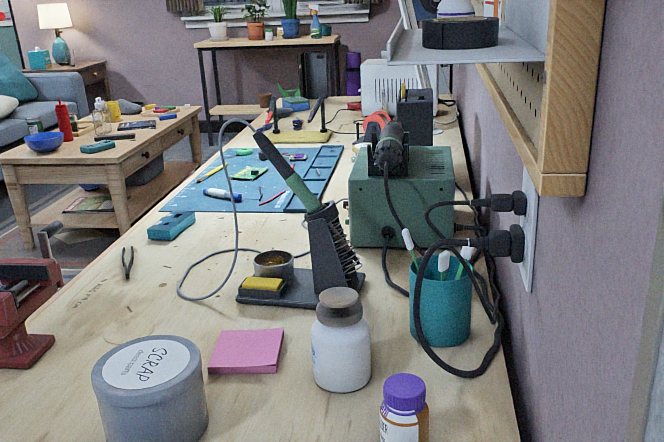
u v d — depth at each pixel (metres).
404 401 0.533
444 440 0.578
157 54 4.906
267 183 1.310
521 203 0.598
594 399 0.381
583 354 0.408
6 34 5.332
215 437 0.596
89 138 3.051
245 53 4.807
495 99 0.668
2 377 0.705
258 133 0.784
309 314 0.803
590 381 0.391
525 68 0.505
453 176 0.930
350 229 0.972
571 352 0.442
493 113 0.970
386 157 0.890
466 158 1.611
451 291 0.692
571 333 0.442
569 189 0.403
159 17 4.797
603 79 0.368
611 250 0.349
